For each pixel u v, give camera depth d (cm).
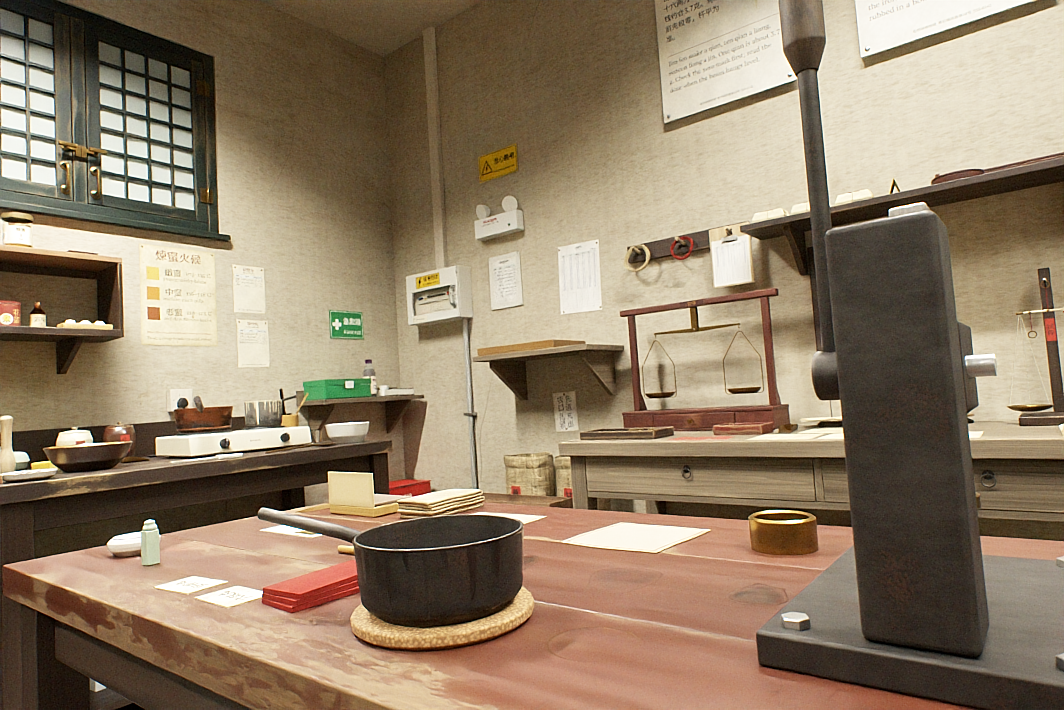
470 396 322.4
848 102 220.7
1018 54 192.5
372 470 257.0
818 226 48.3
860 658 38.5
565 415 290.2
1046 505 142.8
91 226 248.3
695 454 189.7
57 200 241.0
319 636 52.8
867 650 38.4
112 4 261.1
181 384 268.6
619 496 208.3
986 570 51.7
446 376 336.1
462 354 329.4
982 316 197.2
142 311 259.4
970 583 36.2
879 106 214.9
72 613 72.4
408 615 49.1
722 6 245.2
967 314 199.5
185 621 59.0
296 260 315.0
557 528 89.2
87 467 195.8
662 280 262.2
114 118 260.7
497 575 50.9
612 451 206.7
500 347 279.0
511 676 43.0
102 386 246.4
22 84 236.4
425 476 344.9
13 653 165.3
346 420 328.9
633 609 54.5
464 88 330.5
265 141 307.9
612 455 206.7
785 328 232.6
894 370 38.5
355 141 349.0
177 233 270.9
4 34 234.6
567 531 86.9
